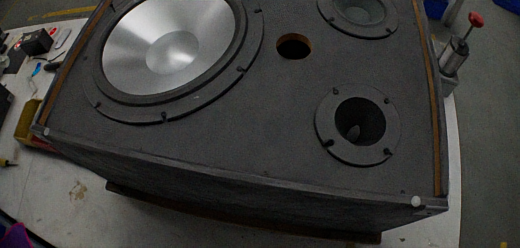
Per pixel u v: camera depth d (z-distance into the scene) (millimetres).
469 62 1764
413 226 601
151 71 438
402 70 371
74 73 403
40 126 345
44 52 917
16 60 936
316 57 384
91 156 367
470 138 1512
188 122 352
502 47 1840
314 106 353
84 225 633
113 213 647
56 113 372
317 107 343
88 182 684
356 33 394
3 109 784
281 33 405
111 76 395
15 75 895
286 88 365
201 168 307
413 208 279
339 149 321
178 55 437
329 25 409
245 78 374
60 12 2294
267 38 402
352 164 314
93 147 324
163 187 448
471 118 1569
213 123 349
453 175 644
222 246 611
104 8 460
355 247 593
